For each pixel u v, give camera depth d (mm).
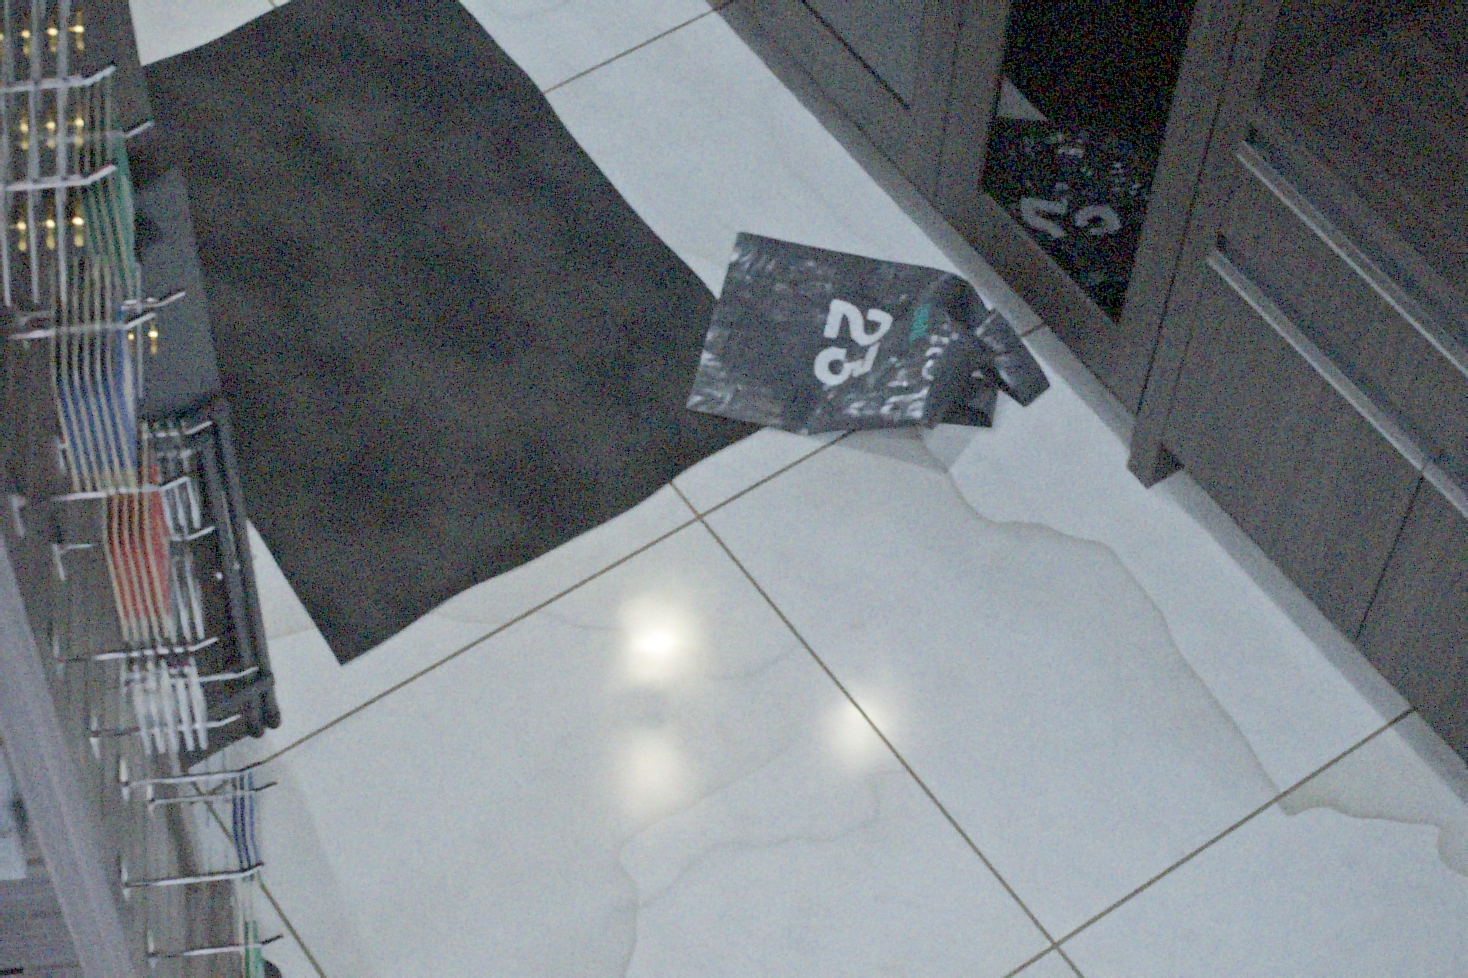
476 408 3141
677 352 3194
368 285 3238
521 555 3030
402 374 3166
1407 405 2618
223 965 2544
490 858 2826
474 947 2770
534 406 3145
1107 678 2966
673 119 3402
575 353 3189
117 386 1549
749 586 3020
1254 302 2744
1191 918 2808
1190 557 3056
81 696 1887
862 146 3385
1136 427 3060
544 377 3168
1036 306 3123
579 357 3186
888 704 2941
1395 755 2921
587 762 2892
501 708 2926
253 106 3391
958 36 2998
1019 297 3258
